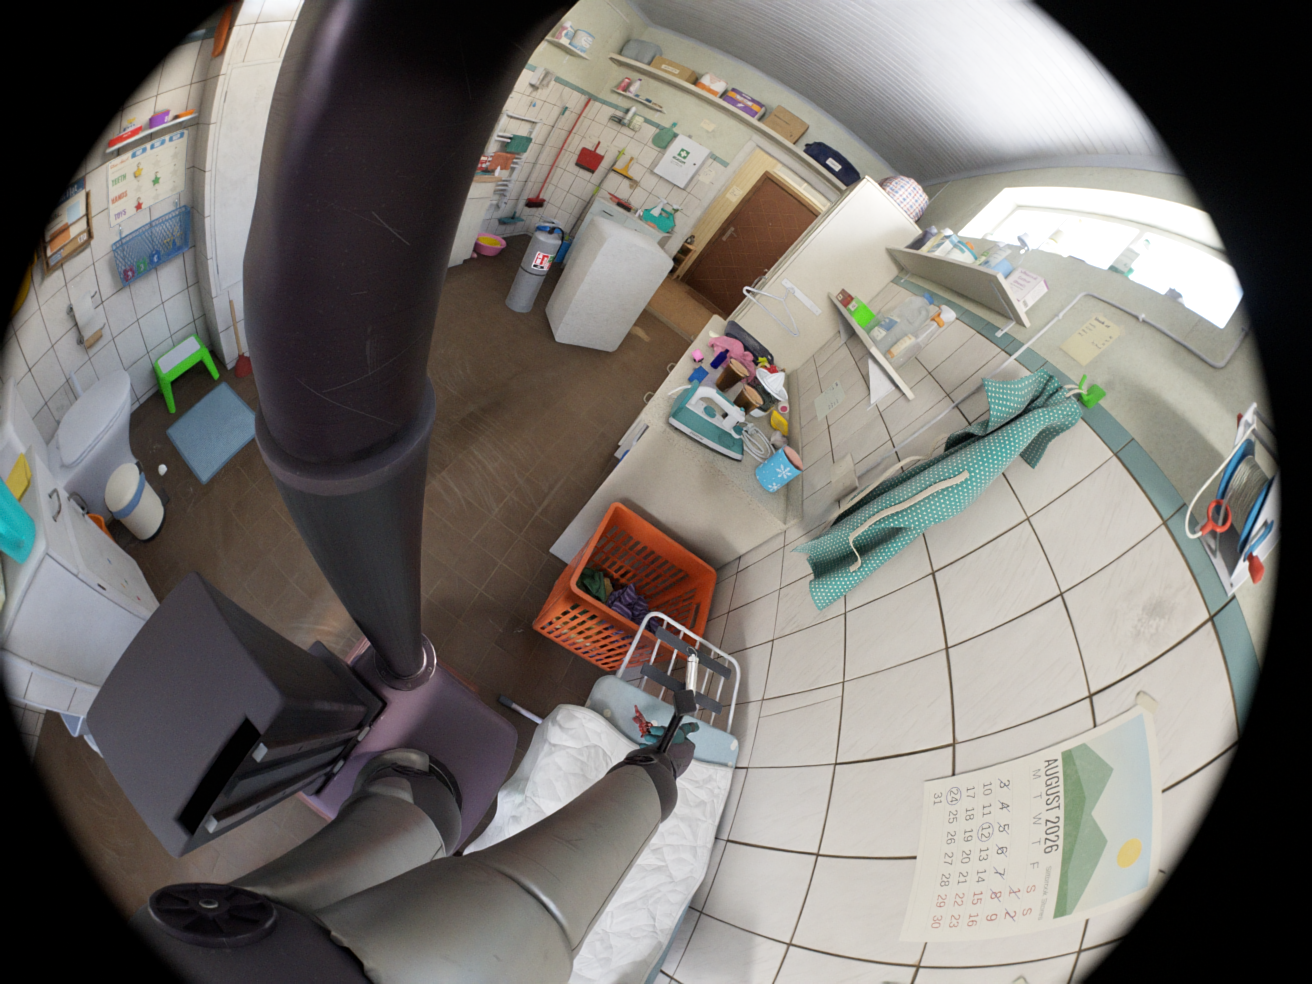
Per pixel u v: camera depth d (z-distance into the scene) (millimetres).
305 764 176
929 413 721
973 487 445
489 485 1617
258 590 866
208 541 788
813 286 1504
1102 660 158
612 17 1038
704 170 2324
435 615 1224
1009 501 413
